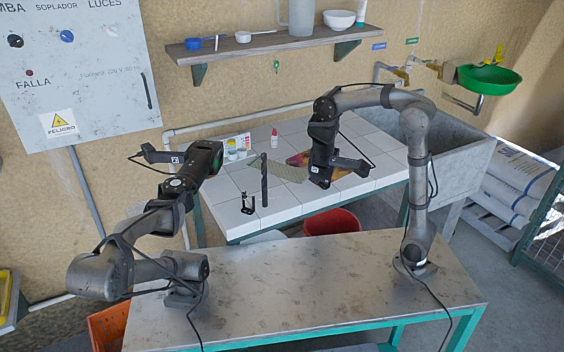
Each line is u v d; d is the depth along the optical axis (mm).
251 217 1116
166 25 1228
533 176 2085
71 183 1356
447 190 1665
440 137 1894
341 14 1464
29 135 1054
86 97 1074
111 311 1631
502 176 2196
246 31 1302
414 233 962
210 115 1473
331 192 1220
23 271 1449
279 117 1636
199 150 943
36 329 1622
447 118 1824
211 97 1435
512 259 2099
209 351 890
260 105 1557
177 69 1320
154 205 750
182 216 788
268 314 926
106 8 982
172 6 1207
